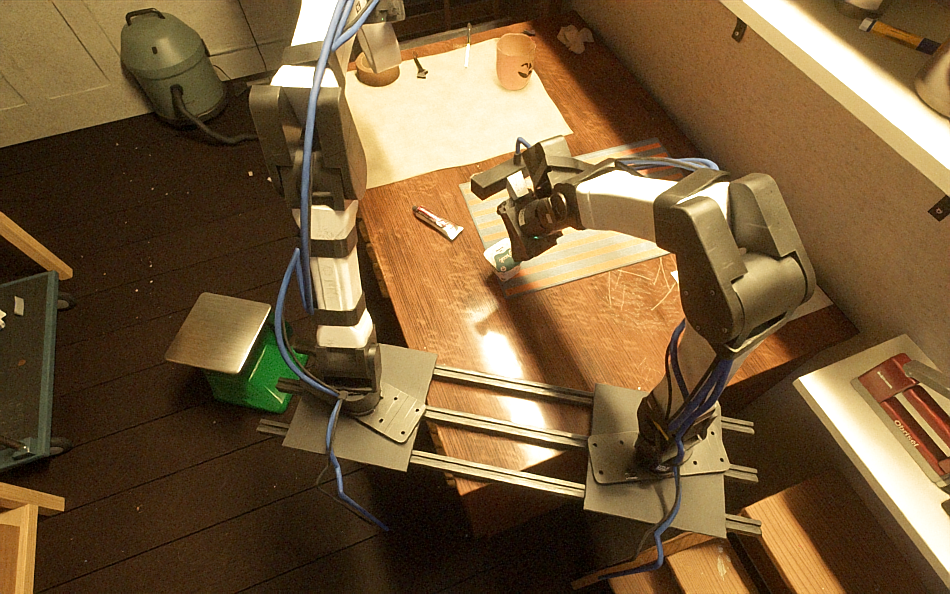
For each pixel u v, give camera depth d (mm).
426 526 1531
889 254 810
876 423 748
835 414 756
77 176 2307
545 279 929
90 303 1952
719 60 1011
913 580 896
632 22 1227
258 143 2413
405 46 1567
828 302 903
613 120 1159
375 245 978
